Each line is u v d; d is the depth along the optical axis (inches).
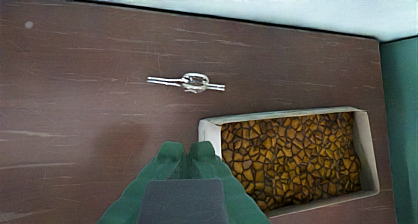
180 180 5.50
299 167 18.19
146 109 17.45
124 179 16.23
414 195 21.85
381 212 20.64
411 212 21.91
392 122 24.31
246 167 17.25
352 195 18.48
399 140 23.52
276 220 18.26
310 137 18.83
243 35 20.58
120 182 16.14
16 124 15.31
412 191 22.01
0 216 14.41
